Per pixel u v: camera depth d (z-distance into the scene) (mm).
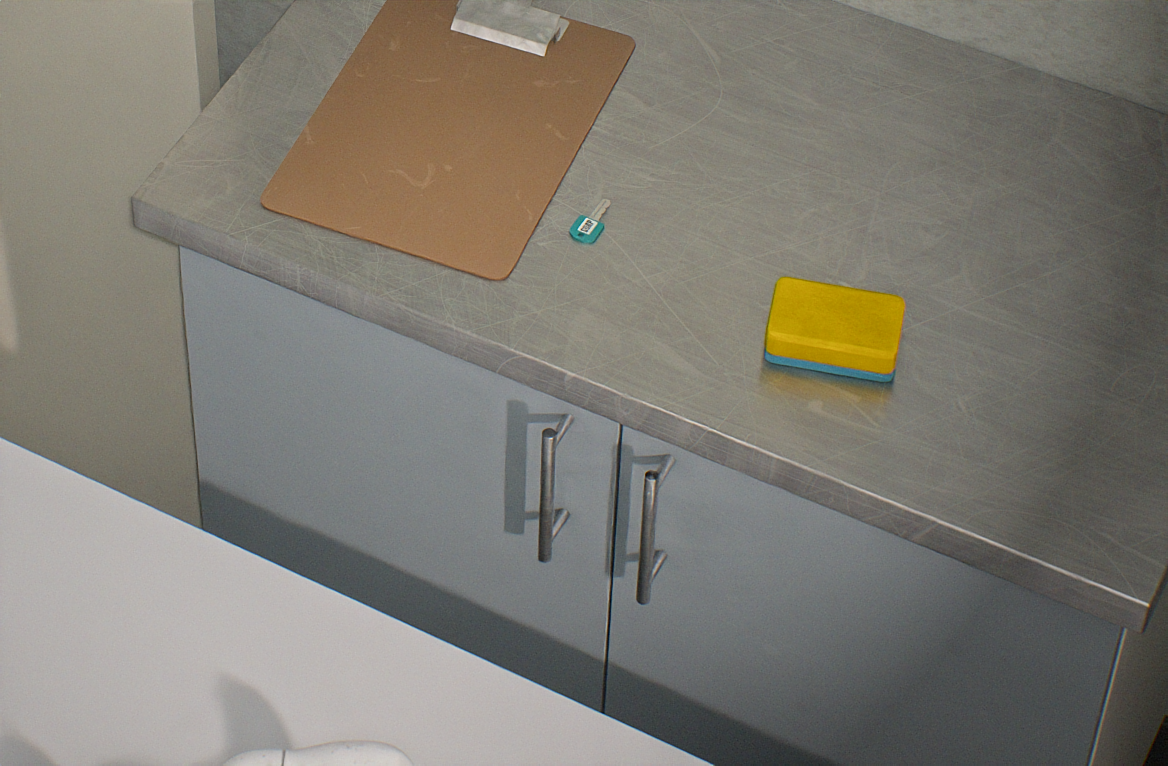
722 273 2586
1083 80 2735
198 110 2992
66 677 2533
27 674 2536
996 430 2460
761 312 2555
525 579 2794
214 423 2890
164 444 3400
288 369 2773
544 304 2567
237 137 2715
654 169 2674
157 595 2589
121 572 2607
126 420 3405
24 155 3175
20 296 3346
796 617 2626
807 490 2455
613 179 2667
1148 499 2407
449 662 2534
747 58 2769
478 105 2731
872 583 2544
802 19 2803
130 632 2563
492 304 2569
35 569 2612
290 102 2744
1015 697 2545
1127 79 2709
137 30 2957
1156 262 2582
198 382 2860
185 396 3320
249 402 2838
